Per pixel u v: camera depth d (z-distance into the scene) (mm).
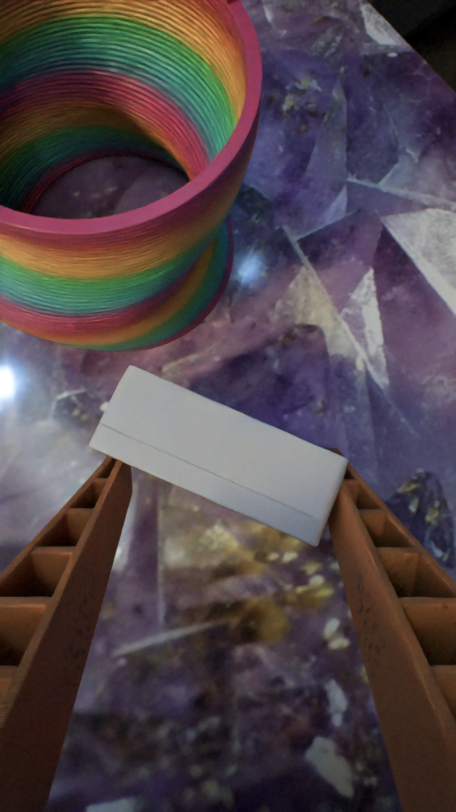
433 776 69
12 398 175
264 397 178
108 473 137
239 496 123
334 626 165
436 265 189
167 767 157
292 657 163
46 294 130
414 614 88
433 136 198
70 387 176
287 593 167
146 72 149
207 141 147
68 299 131
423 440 177
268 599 166
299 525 122
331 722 160
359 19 206
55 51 145
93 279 122
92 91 156
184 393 127
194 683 161
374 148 196
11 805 68
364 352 182
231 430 126
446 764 65
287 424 176
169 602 165
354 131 197
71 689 93
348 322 184
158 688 160
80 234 103
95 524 109
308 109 198
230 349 180
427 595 99
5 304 138
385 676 89
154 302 143
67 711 91
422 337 184
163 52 142
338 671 163
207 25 128
